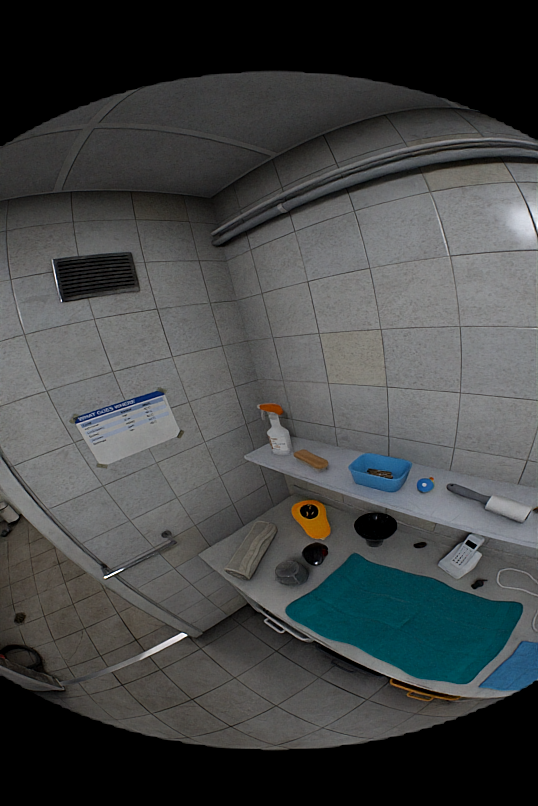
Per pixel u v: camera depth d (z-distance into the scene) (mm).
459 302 495
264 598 728
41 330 569
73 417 675
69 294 585
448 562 705
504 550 642
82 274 591
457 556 681
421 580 679
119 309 703
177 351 862
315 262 682
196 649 1005
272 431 959
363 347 728
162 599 944
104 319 681
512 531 426
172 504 941
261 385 1124
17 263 463
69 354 637
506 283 402
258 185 627
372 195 464
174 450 919
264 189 626
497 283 416
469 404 590
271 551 953
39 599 1271
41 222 454
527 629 340
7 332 506
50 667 612
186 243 780
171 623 971
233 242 832
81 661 769
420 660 384
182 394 905
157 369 828
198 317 886
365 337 708
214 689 705
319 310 762
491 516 490
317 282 715
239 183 661
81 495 710
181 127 293
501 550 646
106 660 831
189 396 925
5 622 905
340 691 642
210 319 919
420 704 405
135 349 766
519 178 222
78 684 535
